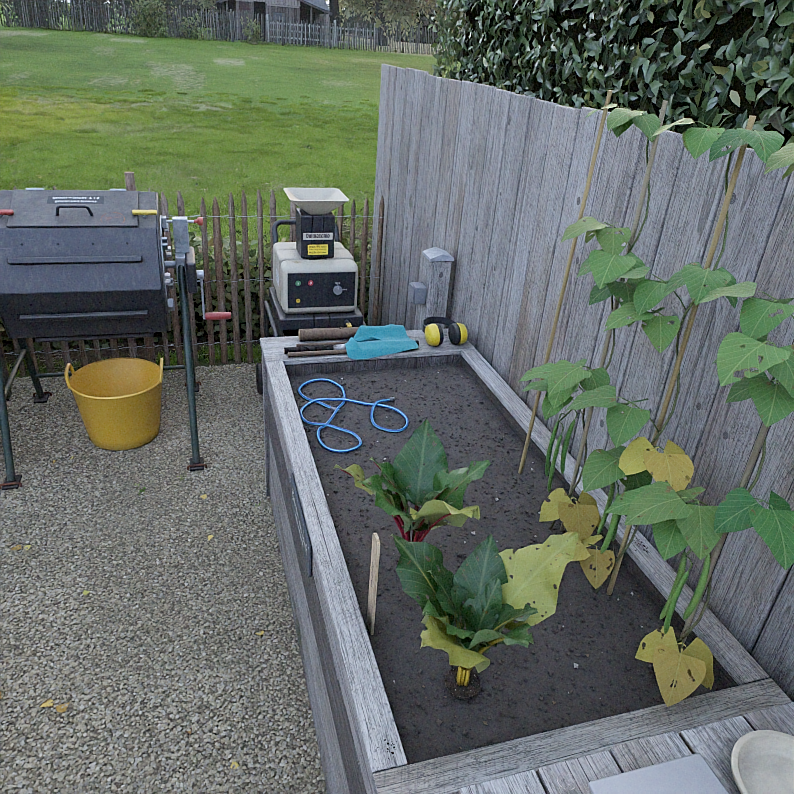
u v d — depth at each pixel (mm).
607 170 1698
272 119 11840
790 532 971
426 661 1310
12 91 12299
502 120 2239
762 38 3143
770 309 951
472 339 2623
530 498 1795
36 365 3466
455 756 1075
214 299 3980
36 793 1673
